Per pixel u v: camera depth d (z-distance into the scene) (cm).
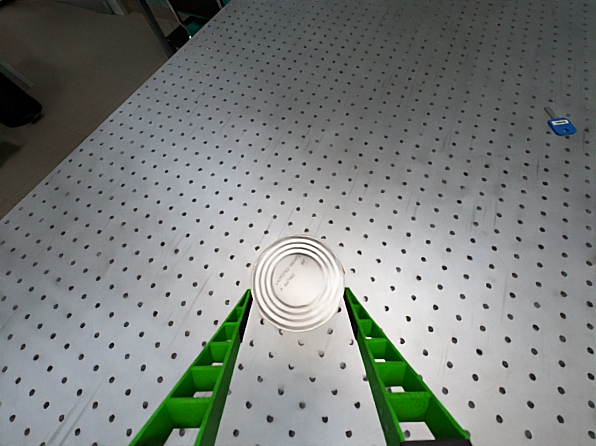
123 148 37.8
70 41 208.0
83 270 29.5
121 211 32.8
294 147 35.6
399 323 24.7
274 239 29.6
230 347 12.6
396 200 30.7
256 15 52.1
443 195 30.6
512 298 25.0
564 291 25.0
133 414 22.9
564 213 28.5
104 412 23.1
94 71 186.6
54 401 23.8
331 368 23.4
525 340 23.3
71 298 28.1
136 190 34.2
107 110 165.9
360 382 22.8
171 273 28.6
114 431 22.4
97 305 27.8
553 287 25.2
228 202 32.3
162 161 36.1
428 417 10.3
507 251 27.1
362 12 49.8
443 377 22.5
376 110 37.7
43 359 25.5
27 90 181.9
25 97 161.4
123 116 41.0
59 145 154.4
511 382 22.0
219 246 29.7
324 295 16.9
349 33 47.0
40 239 31.8
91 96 173.7
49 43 208.9
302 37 47.4
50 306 27.9
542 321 23.9
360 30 47.2
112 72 184.5
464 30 44.9
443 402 21.7
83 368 24.9
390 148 34.4
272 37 48.1
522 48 41.7
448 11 47.9
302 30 48.5
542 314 24.2
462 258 27.1
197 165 35.4
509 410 21.2
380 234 28.9
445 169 32.2
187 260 29.2
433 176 31.9
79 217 32.9
